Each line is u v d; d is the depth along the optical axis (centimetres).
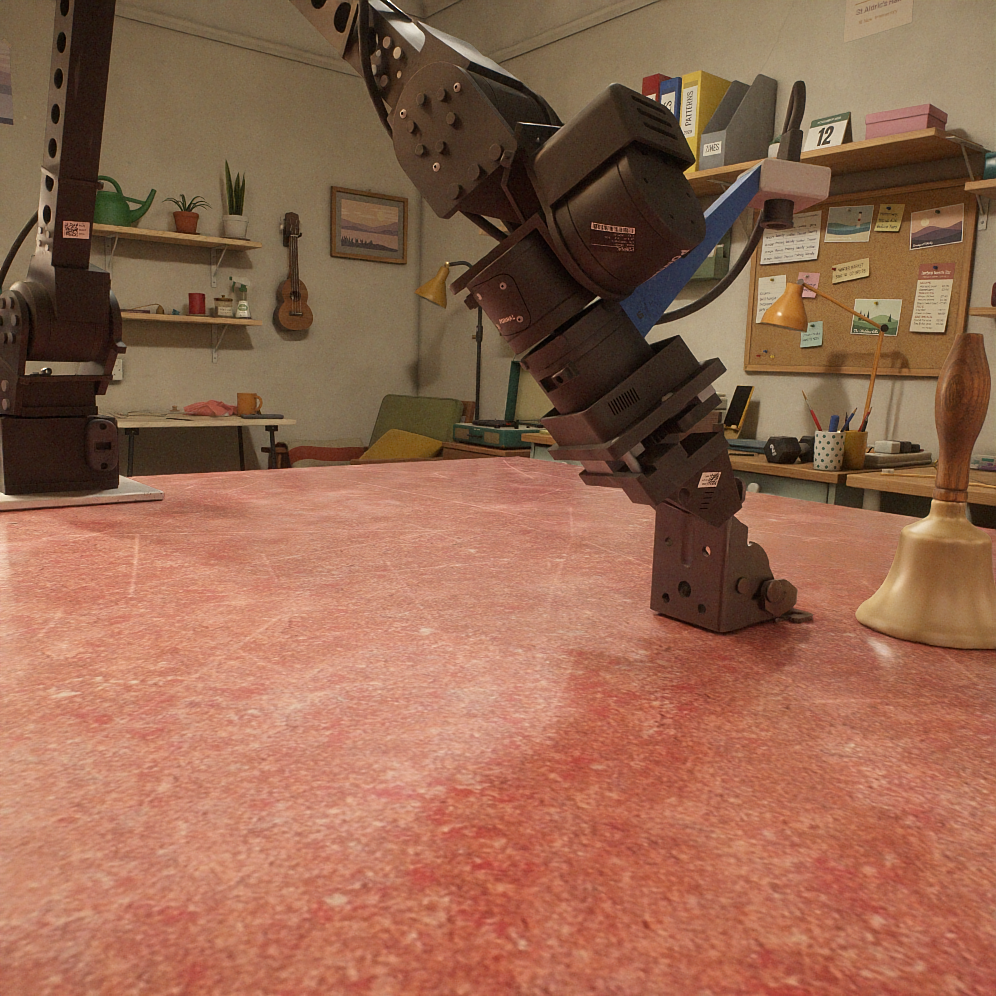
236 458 411.2
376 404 452.9
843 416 278.1
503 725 33.8
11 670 37.9
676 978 20.1
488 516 79.9
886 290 263.3
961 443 46.9
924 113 234.3
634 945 21.2
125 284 371.5
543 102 46.8
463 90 42.8
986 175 221.9
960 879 24.4
